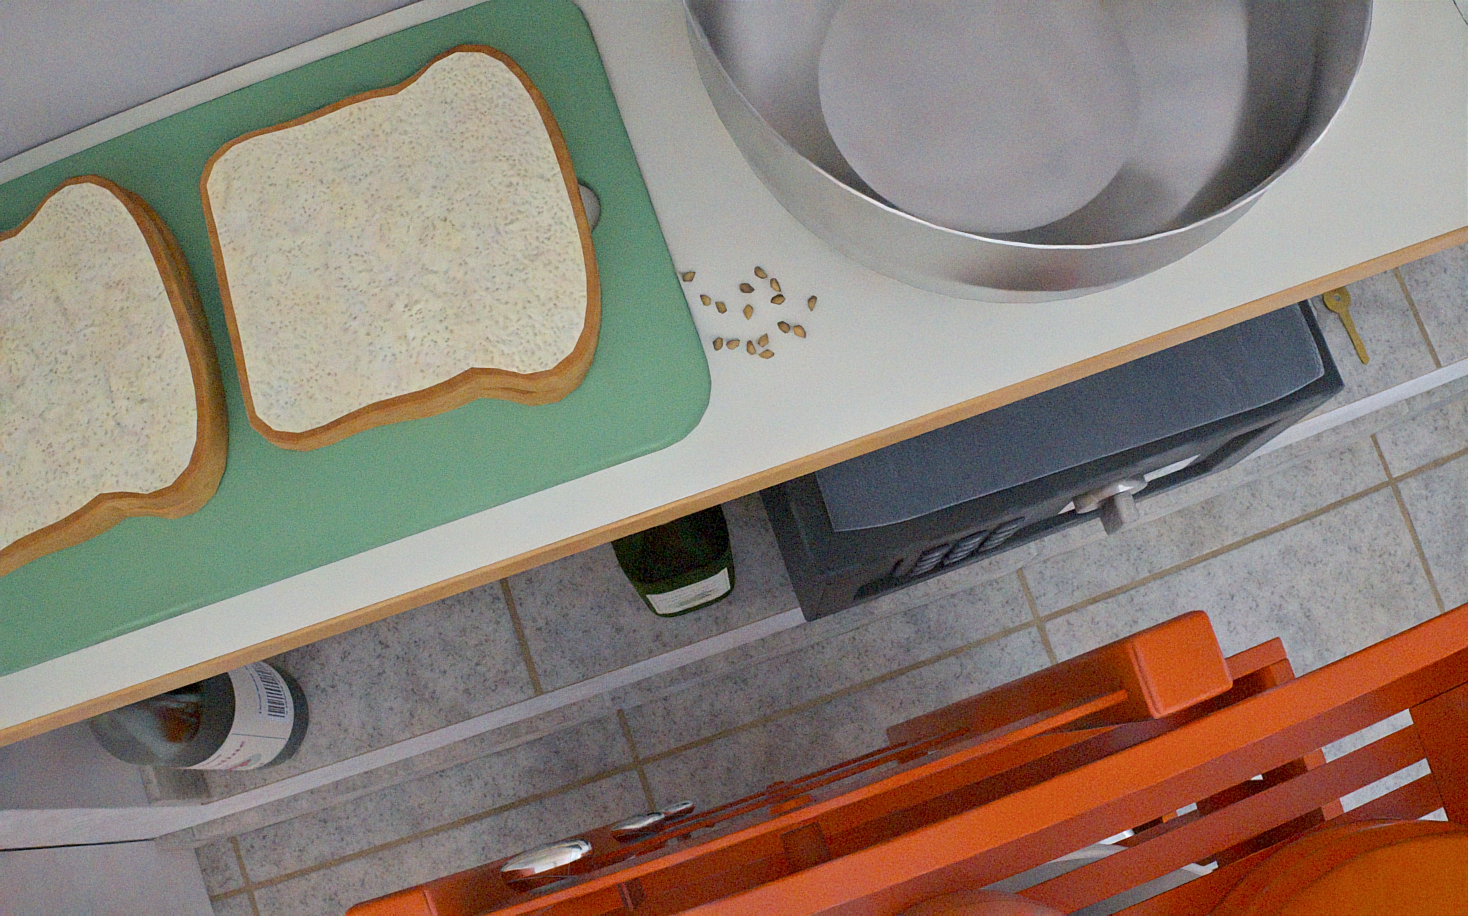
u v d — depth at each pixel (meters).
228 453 0.412
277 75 0.441
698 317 0.429
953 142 0.441
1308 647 1.111
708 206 0.437
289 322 0.396
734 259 0.433
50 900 0.810
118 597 0.402
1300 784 0.424
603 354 0.418
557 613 0.920
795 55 0.439
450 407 0.411
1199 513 1.137
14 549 0.381
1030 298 0.379
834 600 0.837
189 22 0.420
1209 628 0.335
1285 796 0.423
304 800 1.012
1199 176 0.417
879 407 0.423
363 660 0.913
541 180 0.405
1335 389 0.742
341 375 0.392
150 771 0.812
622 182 0.431
